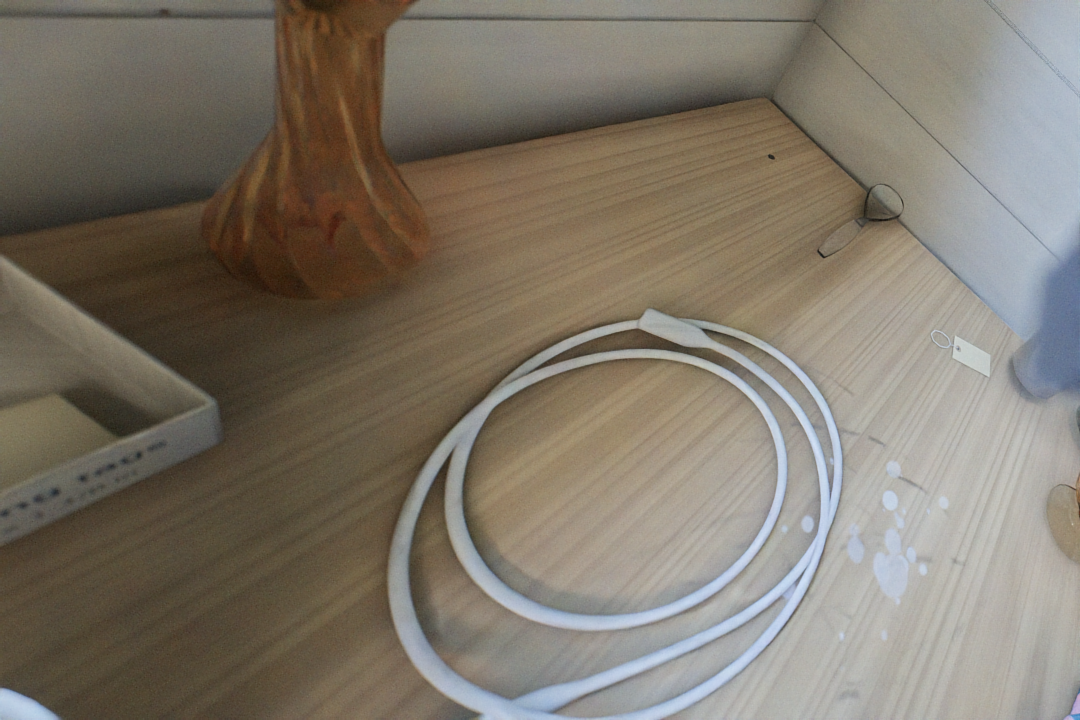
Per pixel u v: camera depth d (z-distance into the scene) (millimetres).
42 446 159
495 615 202
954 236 598
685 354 309
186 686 155
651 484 262
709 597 250
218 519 175
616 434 266
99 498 163
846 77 553
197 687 156
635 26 358
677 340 307
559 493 237
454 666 189
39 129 184
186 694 154
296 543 183
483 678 191
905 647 295
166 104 204
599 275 310
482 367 247
